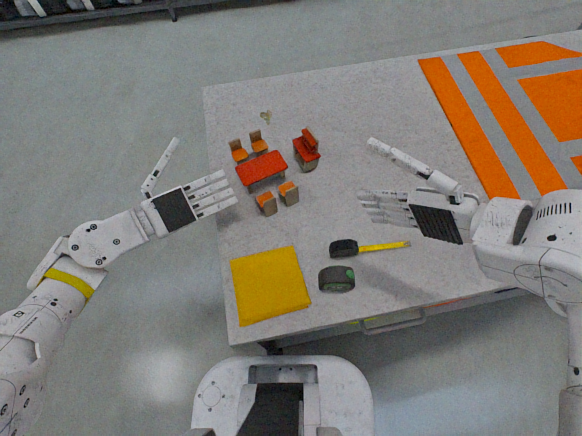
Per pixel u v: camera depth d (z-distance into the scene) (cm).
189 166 176.5
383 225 75.4
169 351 136.9
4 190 171.1
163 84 202.7
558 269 31.2
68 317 52.0
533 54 98.5
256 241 74.0
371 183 80.2
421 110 90.1
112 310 144.3
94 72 207.7
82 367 134.6
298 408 67.7
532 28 222.1
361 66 97.6
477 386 130.2
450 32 221.1
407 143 85.3
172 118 191.0
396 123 88.2
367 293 68.7
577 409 32.6
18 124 190.1
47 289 52.5
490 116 88.3
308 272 70.8
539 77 94.4
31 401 39.4
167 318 142.6
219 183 68.2
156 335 139.6
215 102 92.0
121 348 137.5
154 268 152.3
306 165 78.2
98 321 142.3
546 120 87.5
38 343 44.7
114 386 131.5
